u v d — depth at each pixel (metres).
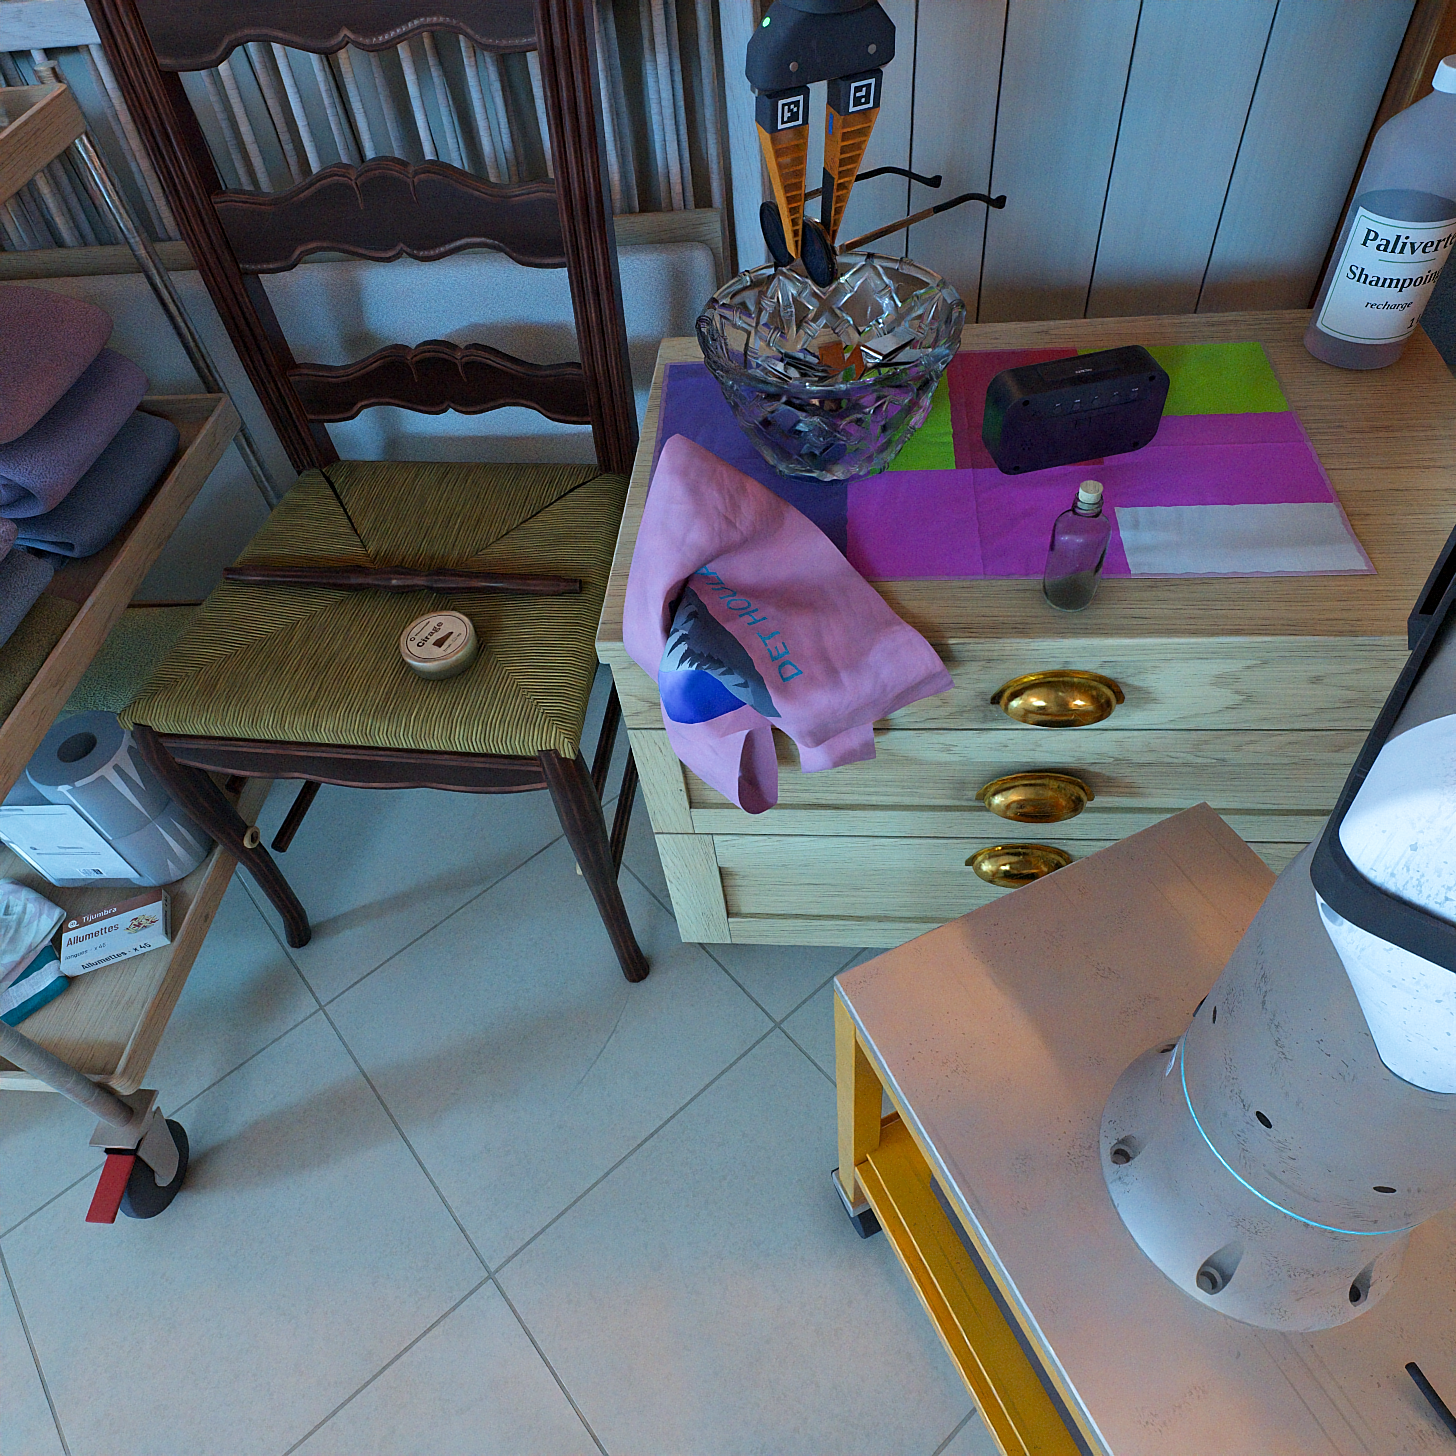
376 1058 1.240
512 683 0.971
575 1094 1.189
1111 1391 0.528
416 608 1.059
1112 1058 0.635
